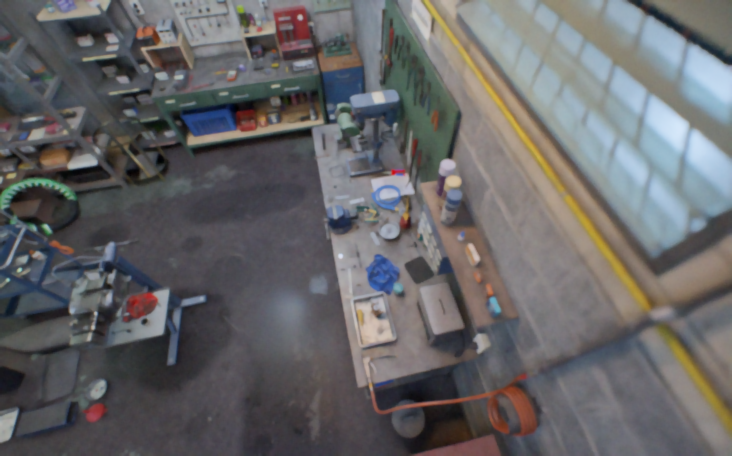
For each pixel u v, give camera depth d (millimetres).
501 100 1114
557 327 1066
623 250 774
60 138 3102
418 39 1811
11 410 2468
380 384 2332
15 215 3175
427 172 1909
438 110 1573
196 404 2490
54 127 3113
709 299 569
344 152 2768
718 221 563
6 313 2799
